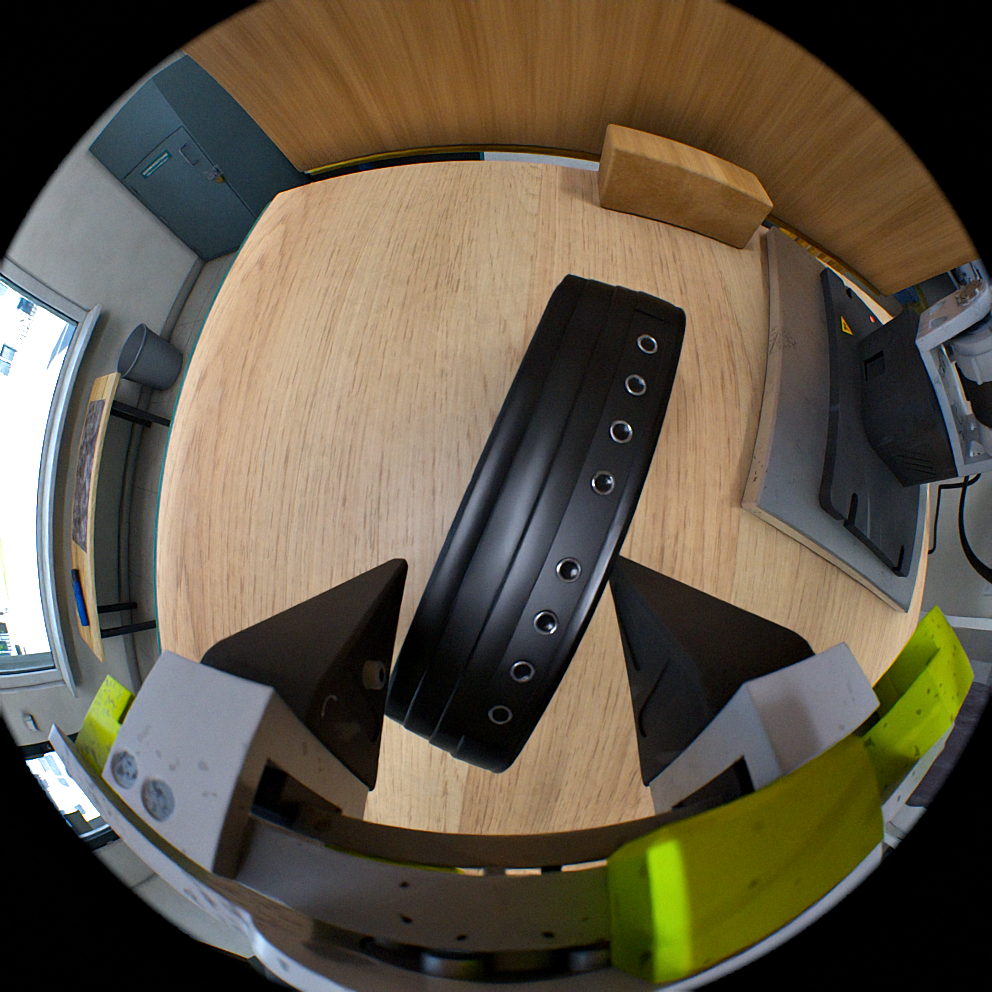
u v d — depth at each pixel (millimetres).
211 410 158
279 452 152
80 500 702
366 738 54
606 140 122
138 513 1155
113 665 877
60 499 656
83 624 606
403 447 149
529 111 132
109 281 671
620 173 127
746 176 106
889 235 70
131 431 1128
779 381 129
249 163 817
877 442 106
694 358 146
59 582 604
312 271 164
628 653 72
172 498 155
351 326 157
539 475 77
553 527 75
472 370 151
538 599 74
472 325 153
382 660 71
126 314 883
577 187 162
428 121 144
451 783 131
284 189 1149
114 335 850
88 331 609
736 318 147
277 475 151
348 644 55
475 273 157
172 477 156
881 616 120
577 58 75
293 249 168
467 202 163
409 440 149
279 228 173
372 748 55
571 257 155
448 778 131
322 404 153
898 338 77
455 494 145
